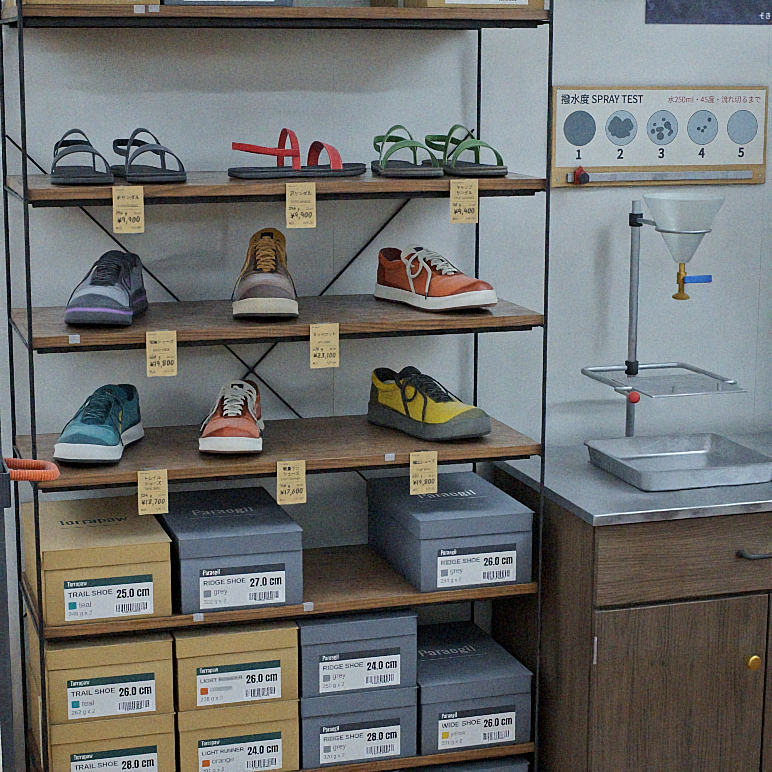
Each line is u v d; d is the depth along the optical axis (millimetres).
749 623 3176
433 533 3117
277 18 2888
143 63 3175
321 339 2984
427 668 3258
